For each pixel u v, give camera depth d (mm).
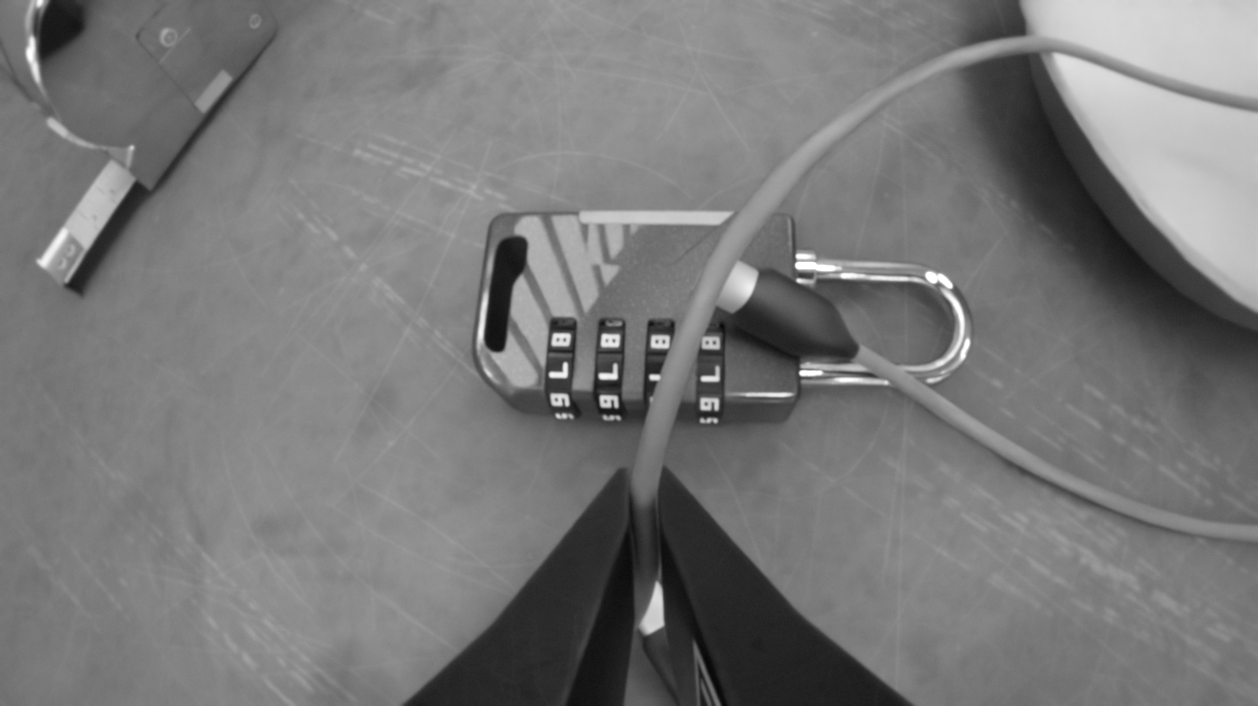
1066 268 149
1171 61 149
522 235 145
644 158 167
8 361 173
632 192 165
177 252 175
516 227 145
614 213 144
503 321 151
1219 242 133
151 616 145
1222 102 130
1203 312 142
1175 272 123
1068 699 121
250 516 150
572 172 168
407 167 174
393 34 189
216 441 157
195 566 148
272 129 184
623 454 147
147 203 182
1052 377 142
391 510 148
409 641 139
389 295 163
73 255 171
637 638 136
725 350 132
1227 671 118
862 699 51
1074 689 121
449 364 157
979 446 140
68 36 131
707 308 88
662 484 93
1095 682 121
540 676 57
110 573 149
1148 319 143
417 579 143
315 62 190
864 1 177
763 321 120
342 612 142
